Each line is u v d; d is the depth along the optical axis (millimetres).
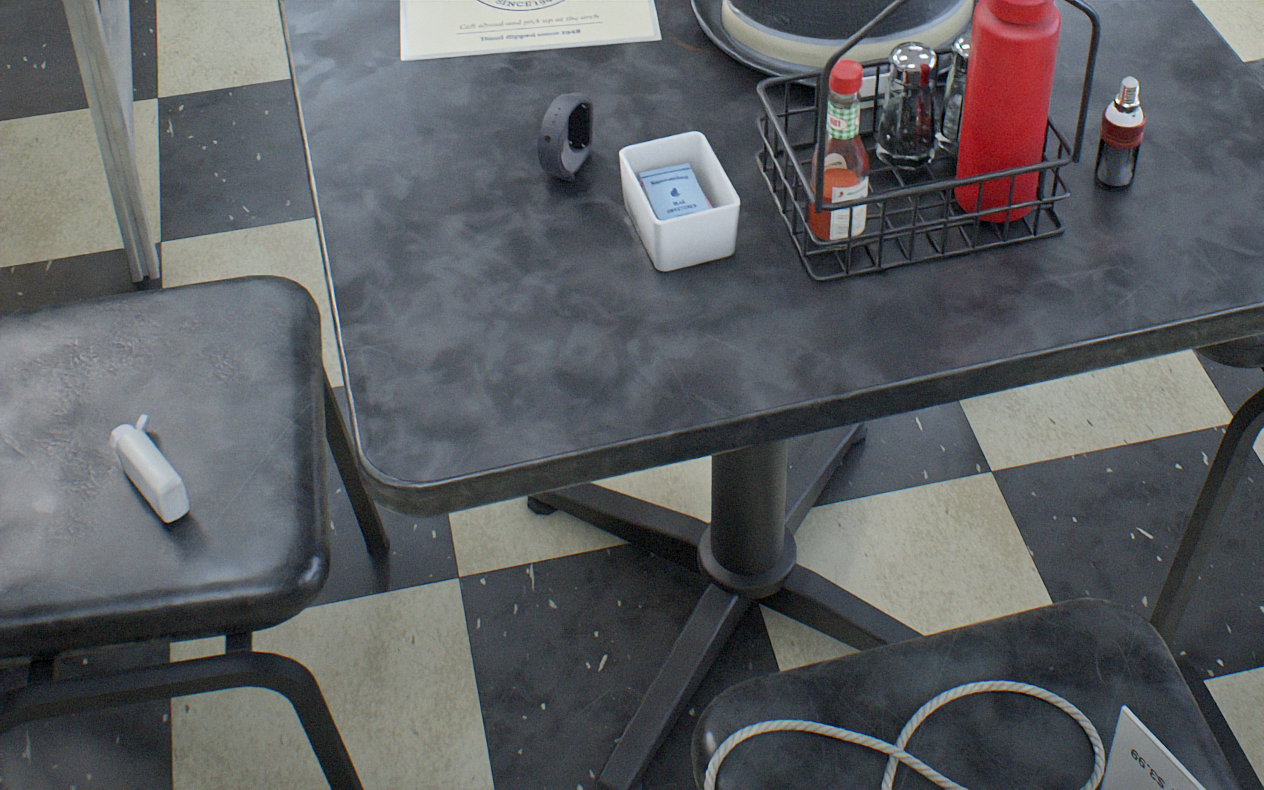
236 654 1475
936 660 1412
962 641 1426
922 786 1332
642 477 2132
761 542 1894
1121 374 2257
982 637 1429
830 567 2034
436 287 1338
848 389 1260
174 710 1895
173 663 1468
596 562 2039
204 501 1533
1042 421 2198
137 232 2320
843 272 1343
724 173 1358
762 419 1245
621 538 2037
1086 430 2187
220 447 1578
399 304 1324
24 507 1529
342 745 1566
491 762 1849
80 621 1450
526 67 1541
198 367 1651
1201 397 2227
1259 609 1990
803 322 1310
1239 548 2053
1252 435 1712
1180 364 2270
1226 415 2205
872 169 1427
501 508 2098
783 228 1387
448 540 2063
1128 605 1994
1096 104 1502
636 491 2116
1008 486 2122
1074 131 1475
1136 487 2120
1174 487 2120
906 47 1386
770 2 1522
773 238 1378
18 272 2398
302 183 2534
